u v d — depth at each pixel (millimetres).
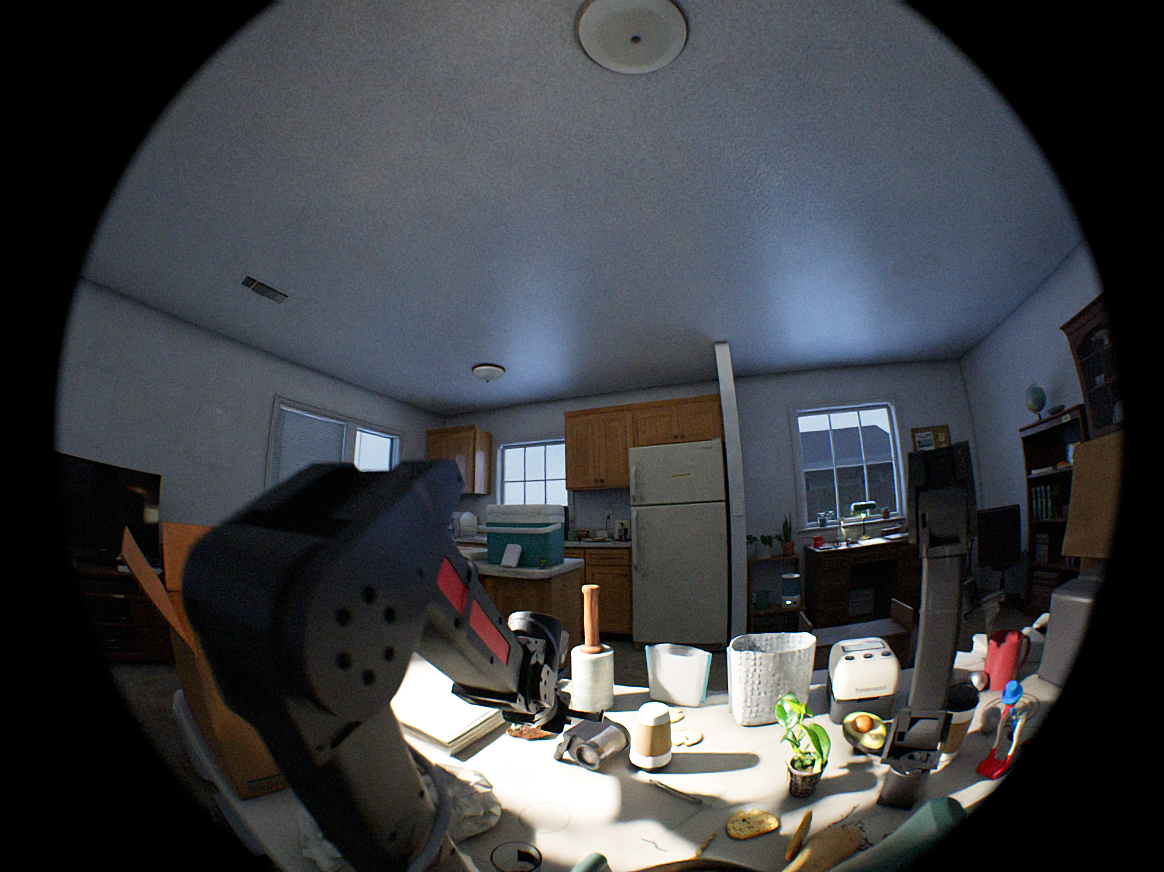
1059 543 1186
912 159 909
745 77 802
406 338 2655
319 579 79
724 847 234
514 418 4495
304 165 987
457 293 2141
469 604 195
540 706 321
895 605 1494
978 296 1676
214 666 72
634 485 2993
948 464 314
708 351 3073
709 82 849
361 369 3150
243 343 2276
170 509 1568
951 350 2601
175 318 1615
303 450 2893
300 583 78
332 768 74
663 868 152
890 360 3018
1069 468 1028
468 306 2301
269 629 68
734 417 2748
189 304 1562
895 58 508
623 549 3153
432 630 171
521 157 1206
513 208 1491
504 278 2033
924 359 2896
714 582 2681
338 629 82
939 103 584
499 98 924
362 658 89
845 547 2526
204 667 217
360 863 76
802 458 3361
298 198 1146
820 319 2413
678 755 455
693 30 657
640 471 3053
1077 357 867
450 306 2280
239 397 2256
